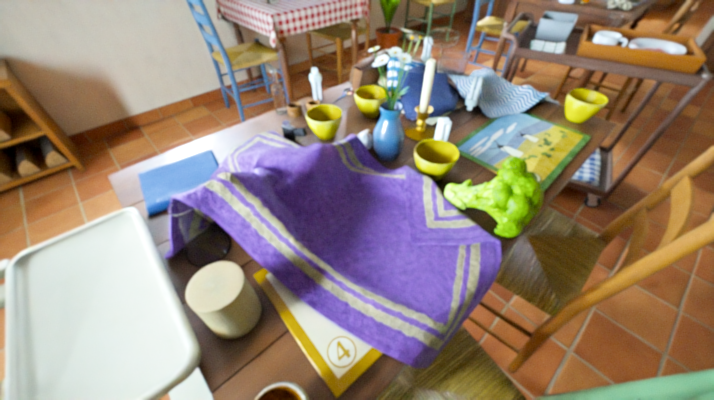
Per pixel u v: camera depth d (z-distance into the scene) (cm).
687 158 195.7
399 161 76.0
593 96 87.6
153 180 71.1
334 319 46.3
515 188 51.3
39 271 50.7
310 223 59.4
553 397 55.3
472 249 55.4
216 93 259.6
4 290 49.8
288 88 218.0
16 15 164.7
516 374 107.3
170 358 40.6
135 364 40.2
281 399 37.8
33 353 41.3
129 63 208.8
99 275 50.0
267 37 265.1
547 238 94.0
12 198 176.2
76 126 207.4
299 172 59.0
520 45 142.3
